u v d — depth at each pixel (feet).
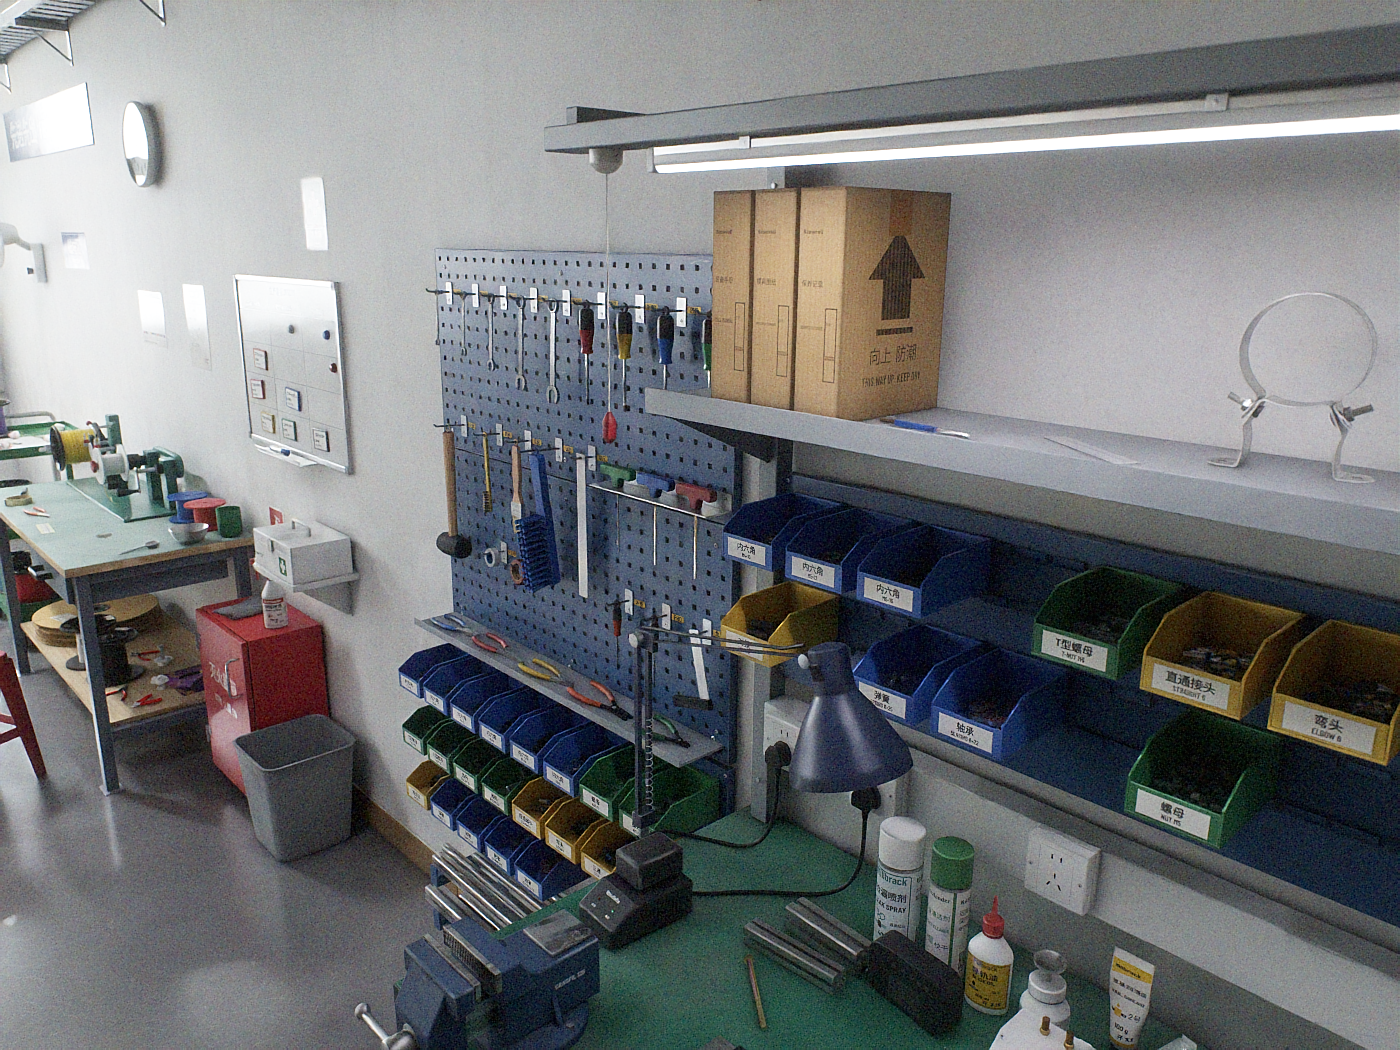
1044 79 2.716
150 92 12.180
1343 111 2.297
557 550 7.395
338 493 10.171
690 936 5.071
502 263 7.299
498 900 7.979
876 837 5.699
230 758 11.344
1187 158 3.943
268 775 9.897
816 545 5.024
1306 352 3.757
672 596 6.532
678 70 5.829
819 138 3.357
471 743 8.011
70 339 16.884
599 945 5.000
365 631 10.248
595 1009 4.584
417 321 8.463
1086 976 4.868
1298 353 3.776
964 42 4.532
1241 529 4.024
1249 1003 4.315
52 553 11.289
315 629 10.934
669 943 5.019
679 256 5.970
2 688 11.414
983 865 5.199
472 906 8.523
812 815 6.040
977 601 4.805
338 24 8.602
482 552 7.781
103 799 11.390
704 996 4.669
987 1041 4.422
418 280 8.341
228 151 10.760
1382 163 3.494
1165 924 4.266
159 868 10.157
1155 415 4.194
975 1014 4.576
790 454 5.570
